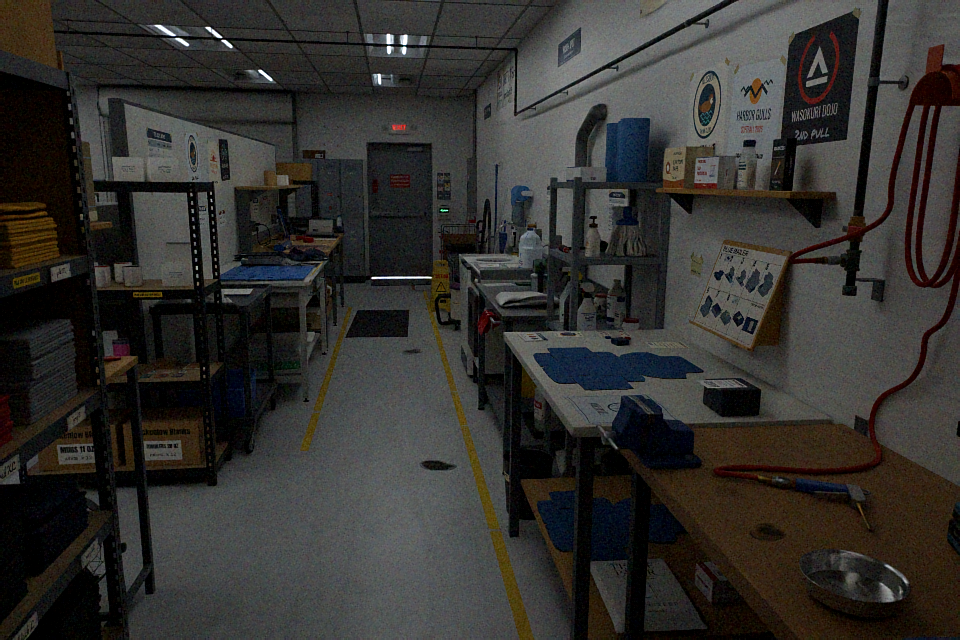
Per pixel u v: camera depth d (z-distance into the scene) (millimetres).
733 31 2515
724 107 2587
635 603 1880
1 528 1701
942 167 1579
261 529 3213
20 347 1832
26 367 1843
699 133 2797
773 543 1283
